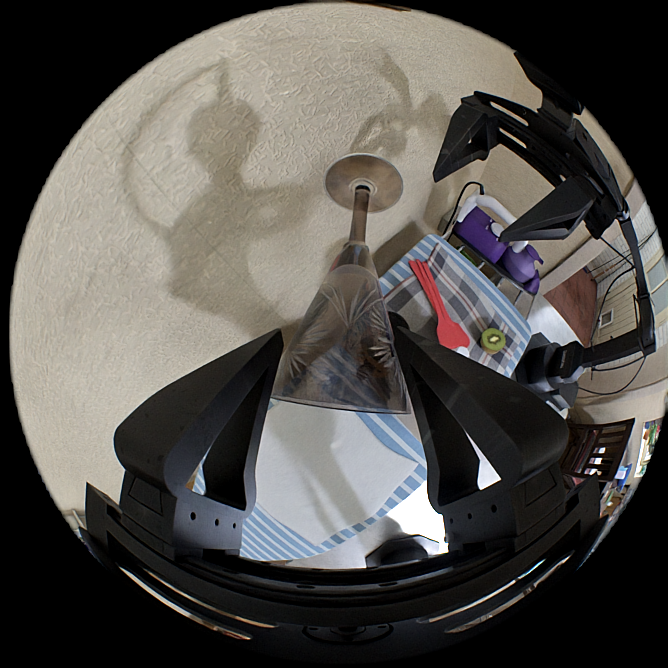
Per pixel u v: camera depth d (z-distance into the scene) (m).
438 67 0.108
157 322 0.200
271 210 0.226
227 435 0.065
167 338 0.230
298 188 0.226
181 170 0.109
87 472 0.127
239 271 0.263
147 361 0.218
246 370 0.063
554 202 0.061
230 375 0.056
